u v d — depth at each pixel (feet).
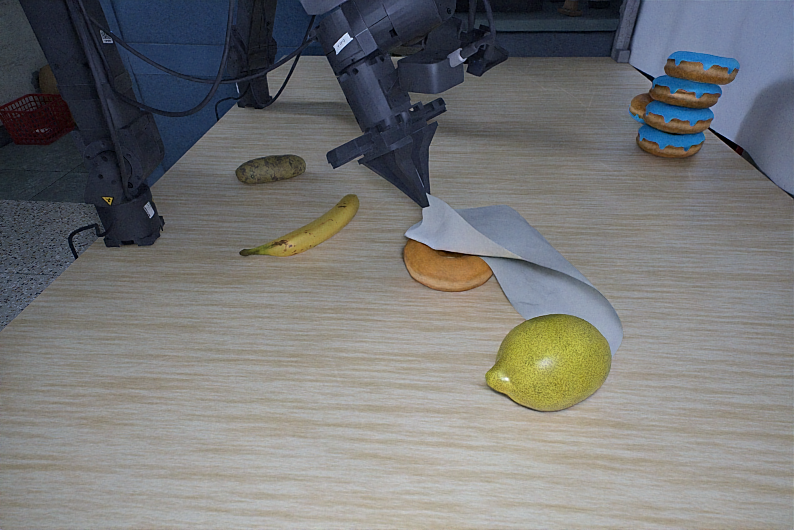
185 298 1.733
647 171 2.513
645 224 2.104
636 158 2.641
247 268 1.873
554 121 3.101
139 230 1.968
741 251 1.937
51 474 1.208
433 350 1.520
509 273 1.747
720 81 2.374
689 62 2.373
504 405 1.352
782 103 2.412
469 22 4.106
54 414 1.347
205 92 6.061
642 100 3.027
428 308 1.678
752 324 1.607
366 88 1.575
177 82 6.022
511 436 1.274
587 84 3.707
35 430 1.308
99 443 1.273
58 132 9.928
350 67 1.604
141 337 1.579
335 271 1.853
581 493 1.154
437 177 2.486
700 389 1.396
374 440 1.267
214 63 5.827
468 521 1.102
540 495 1.150
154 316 1.659
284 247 1.882
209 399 1.378
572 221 2.130
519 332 1.285
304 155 2.717
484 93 3.571
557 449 1.244
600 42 5.812
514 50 5.932
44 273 6.254
